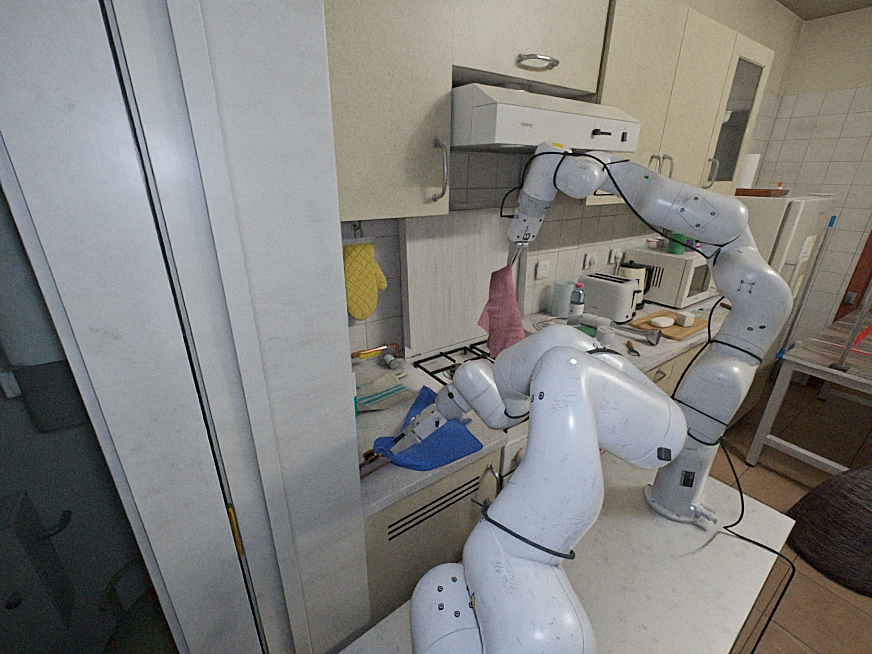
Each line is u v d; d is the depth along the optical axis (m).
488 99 0.863
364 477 0.893
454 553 1.103
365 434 1.038
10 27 0.291
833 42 2.592
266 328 0.519
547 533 0.354
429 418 0.831
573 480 0.343
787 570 1.639
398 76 0.852
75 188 0.338
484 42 0.969
